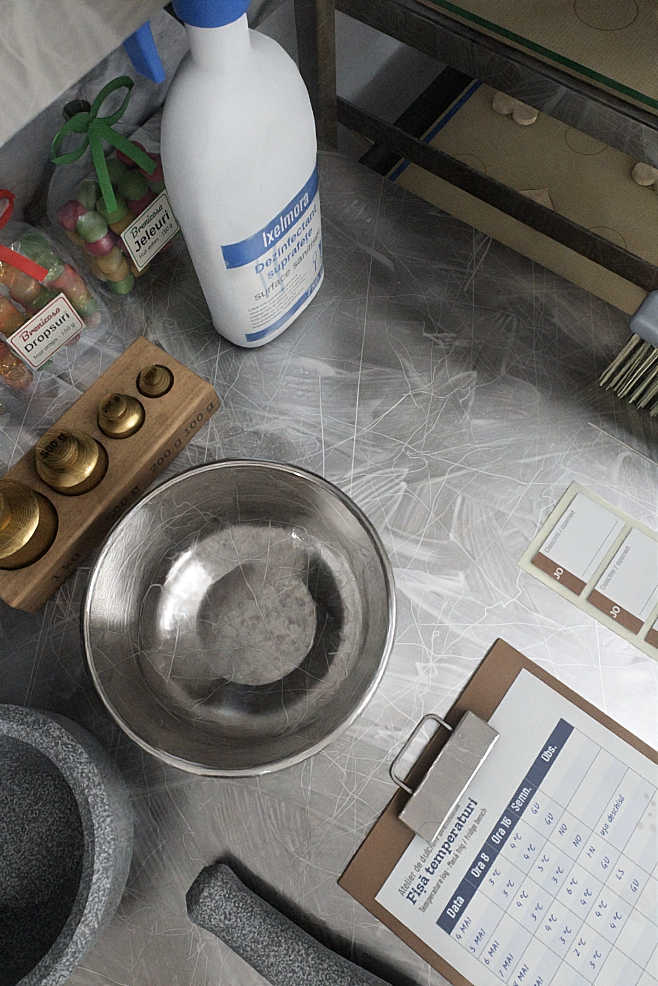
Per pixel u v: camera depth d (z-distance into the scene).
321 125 0.598
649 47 0.484
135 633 0.364
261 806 0.355
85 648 0.317
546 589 0.390
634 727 0.363
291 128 0.320
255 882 0.343
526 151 0.723
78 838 0.329
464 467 0.417
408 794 0.352
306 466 0.421
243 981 0.328
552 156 0.720
